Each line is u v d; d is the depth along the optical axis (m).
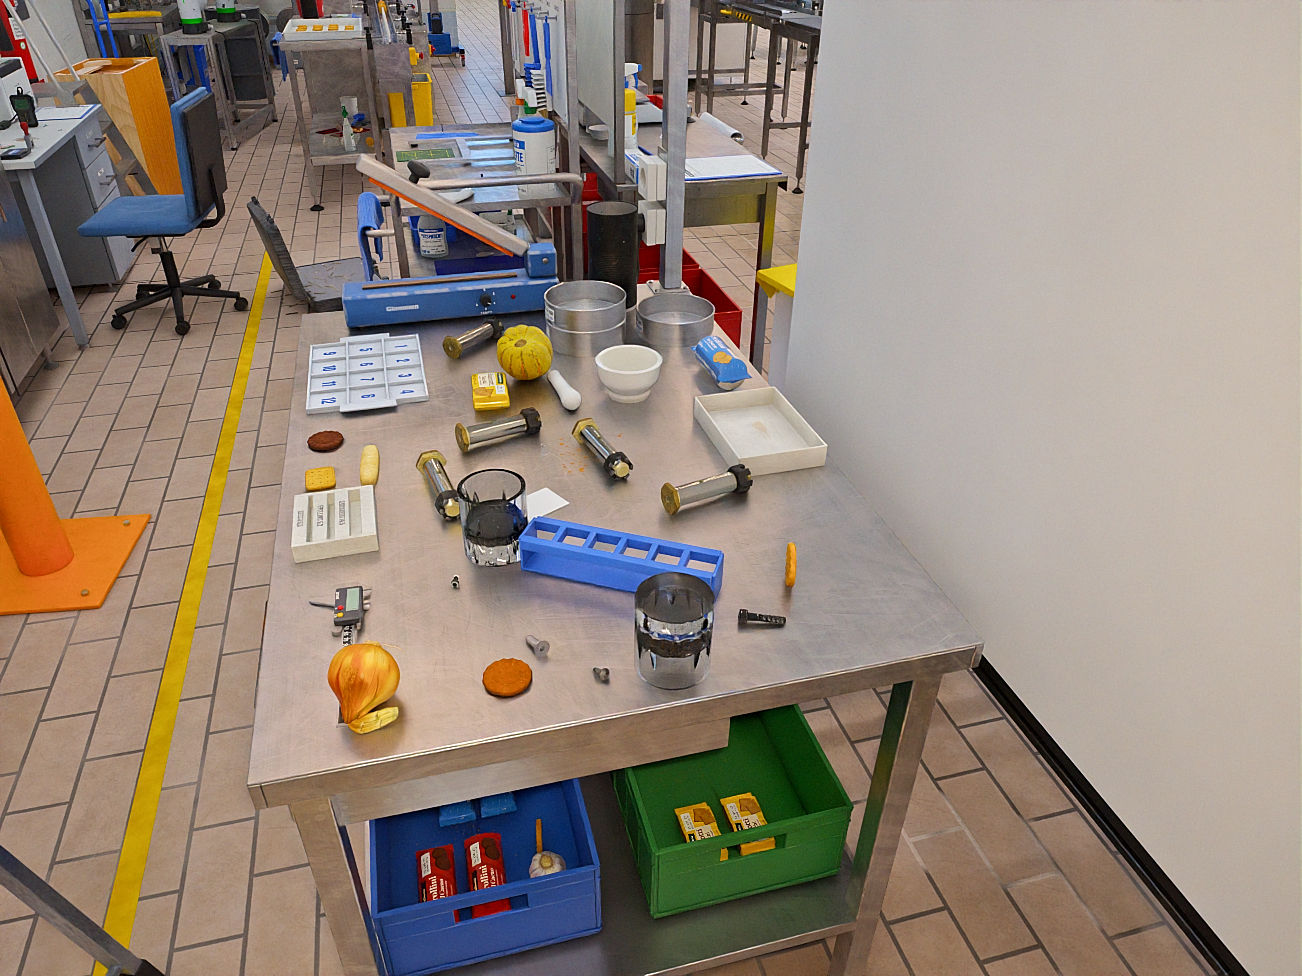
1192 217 0.774
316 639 1.038
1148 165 0.811
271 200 5.506
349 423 1.460
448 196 2.514
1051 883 1.724
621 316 1.674
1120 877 1.735
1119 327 0.872
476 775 1.034
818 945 1.620
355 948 1.086
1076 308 0.925
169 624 2.316
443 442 1.412
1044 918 1.664
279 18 9.458
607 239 1.765
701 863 1.307
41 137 3.598
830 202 1.408
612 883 1.412
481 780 1.041
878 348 1.328
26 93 3.991
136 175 4.826
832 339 1.468
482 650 1.025
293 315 4.010
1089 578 0.962
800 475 1.339
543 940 1.308
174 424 3.184
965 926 1.651
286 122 7.383
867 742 2.011
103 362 3.600
